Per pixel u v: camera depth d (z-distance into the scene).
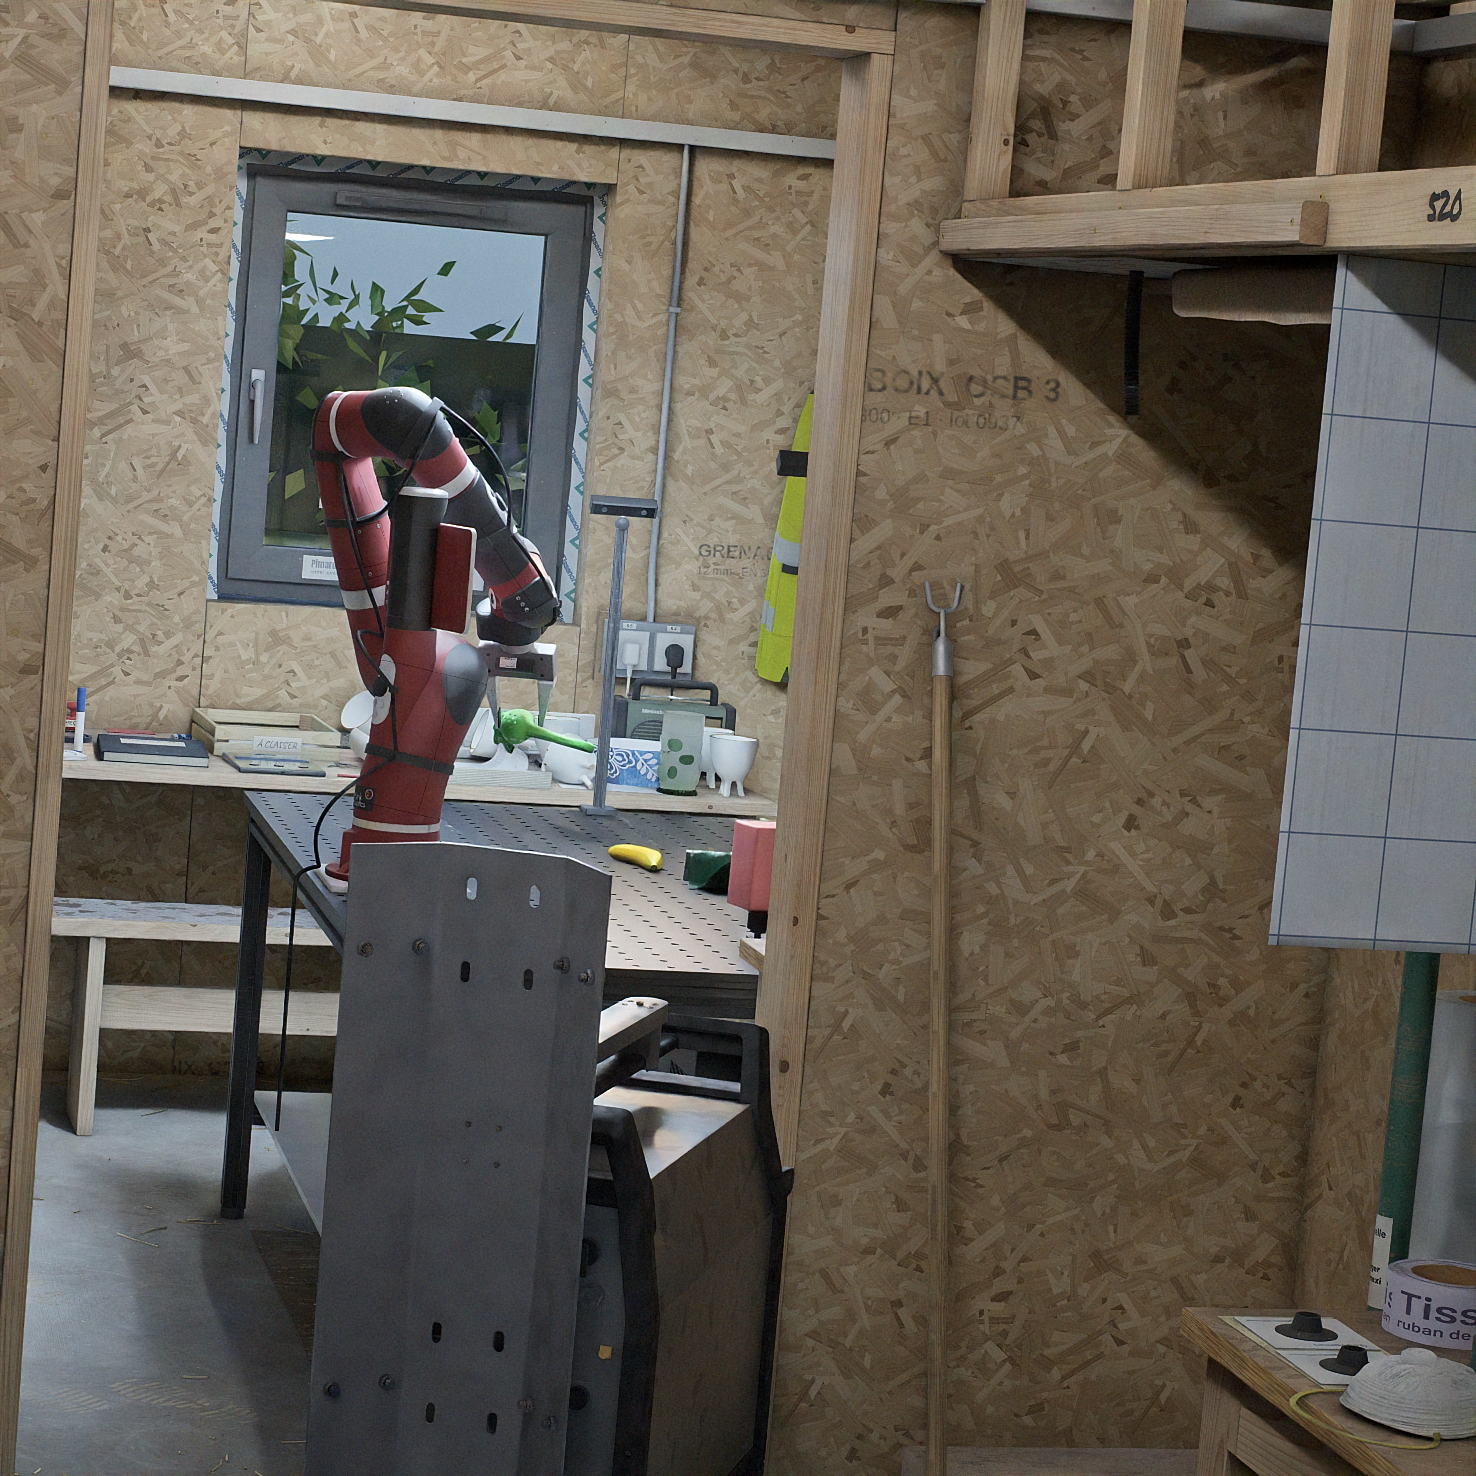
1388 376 3.499
